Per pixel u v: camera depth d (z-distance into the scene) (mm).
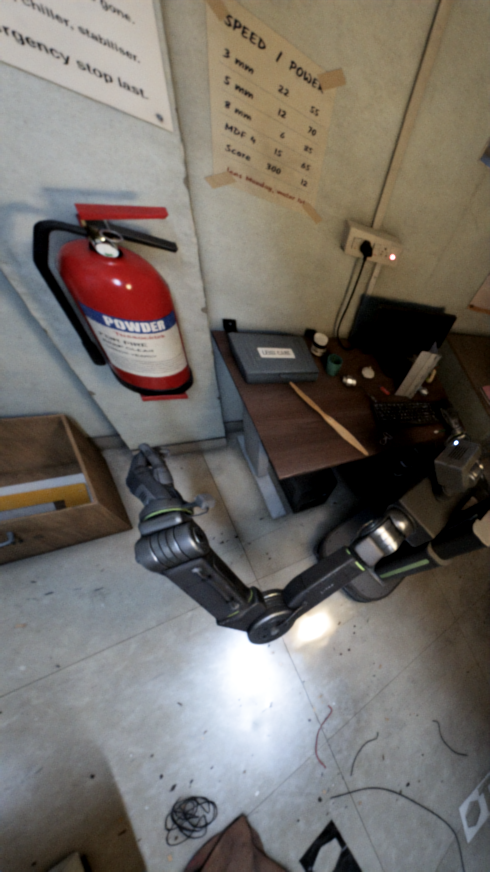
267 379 944
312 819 1106
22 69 399
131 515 1134
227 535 1287
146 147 507
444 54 633
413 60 619
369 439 1118
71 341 715
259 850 1001
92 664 948
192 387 1014
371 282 1057
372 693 1381
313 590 683
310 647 1308
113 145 489
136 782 912
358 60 583
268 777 1081
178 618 1102
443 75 662
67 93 429
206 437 1294
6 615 891
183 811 934
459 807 1410
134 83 446
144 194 555
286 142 637
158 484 497
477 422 1588
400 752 1356
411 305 1276
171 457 1277
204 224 695
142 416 1022
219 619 556
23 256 552
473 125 778
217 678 1101
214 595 528
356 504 1701
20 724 836
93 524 961
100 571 1034
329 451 1000
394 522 808
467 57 655
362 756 1267
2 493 967
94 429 1064
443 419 1394
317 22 521
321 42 542
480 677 1741
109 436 1118
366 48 574
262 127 601
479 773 1527
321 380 1092
